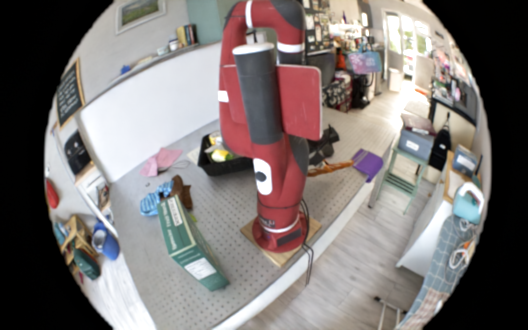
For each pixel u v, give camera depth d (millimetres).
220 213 851
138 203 946
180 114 1345
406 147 1352
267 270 632
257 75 362
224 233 769
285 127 464
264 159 486
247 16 468
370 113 2893
